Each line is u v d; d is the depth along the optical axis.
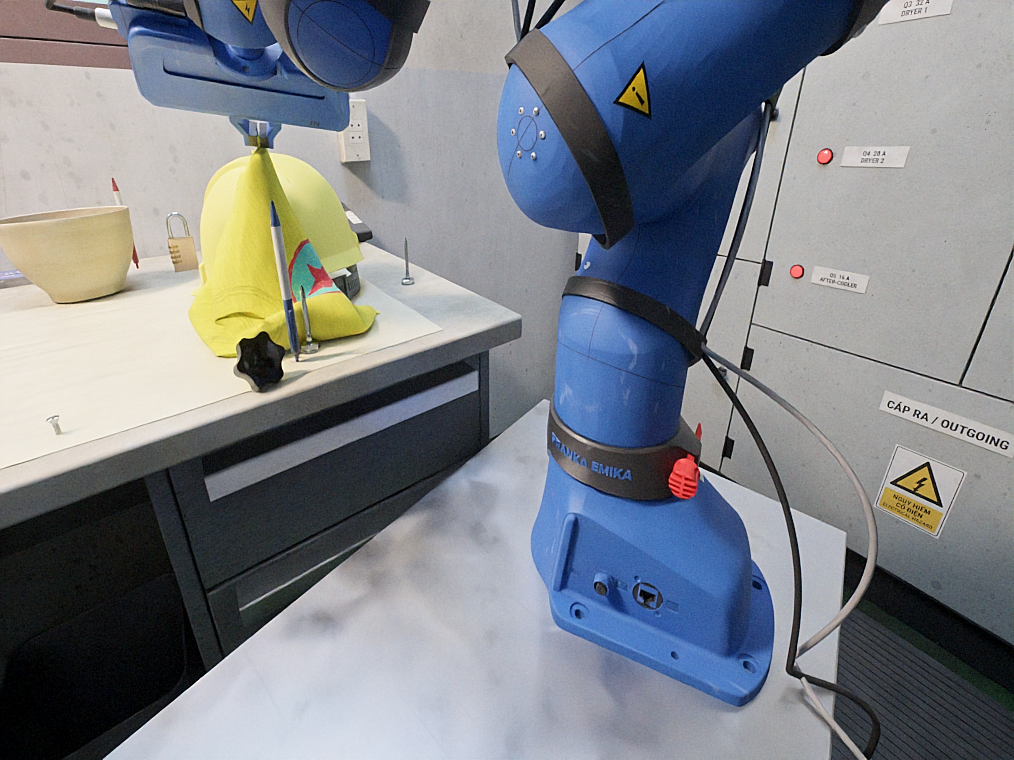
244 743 0.308
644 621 0.361
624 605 0.365
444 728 0.312
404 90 1.149
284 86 0.432
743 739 0.303
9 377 0.454
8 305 0.663
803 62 0.216
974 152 0.800
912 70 0.843
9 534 0.863
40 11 0.815
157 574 1.103
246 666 0.352
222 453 0.431
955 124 0.812
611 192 0.230
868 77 0.895
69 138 0.807
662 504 0.343
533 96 0.227
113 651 0.798
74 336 0.546
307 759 0.299
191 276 0.779
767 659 0.338
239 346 0.404
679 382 0.331
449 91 1.225
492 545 0.450
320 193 0.597
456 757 0.297
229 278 0.499
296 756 0.300
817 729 0.307
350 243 0.640
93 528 0.994
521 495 0.511
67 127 0.801
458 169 1.310
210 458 0.425
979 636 0.936
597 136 0.214
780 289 1.103
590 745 0.301
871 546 0.273
